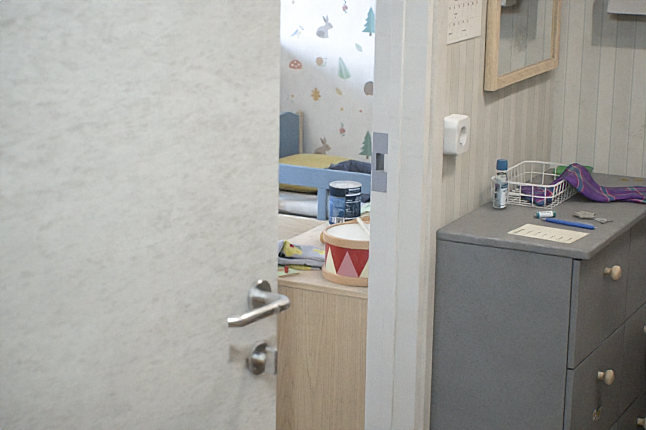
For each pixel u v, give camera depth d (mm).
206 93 2075
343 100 6612
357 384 3621
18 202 1812
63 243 1886
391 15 3239
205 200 2108
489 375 3377
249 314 2129
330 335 3627
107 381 1993
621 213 3550
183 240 2081
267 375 2295
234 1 2096
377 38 3265
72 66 1853
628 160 3981
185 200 2071
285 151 6586
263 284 2238
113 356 1996
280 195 6029
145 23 1951
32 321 1861
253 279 2229
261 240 2231
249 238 2206
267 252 2248
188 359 2129
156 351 2068
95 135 1905
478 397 3400
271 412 2319
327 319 3622
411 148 3281
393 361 3395
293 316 3662
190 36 2029
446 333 3404
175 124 2030
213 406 2194
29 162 1817
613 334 3550
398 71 3245
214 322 2166
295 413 3715
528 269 3285
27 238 1833
